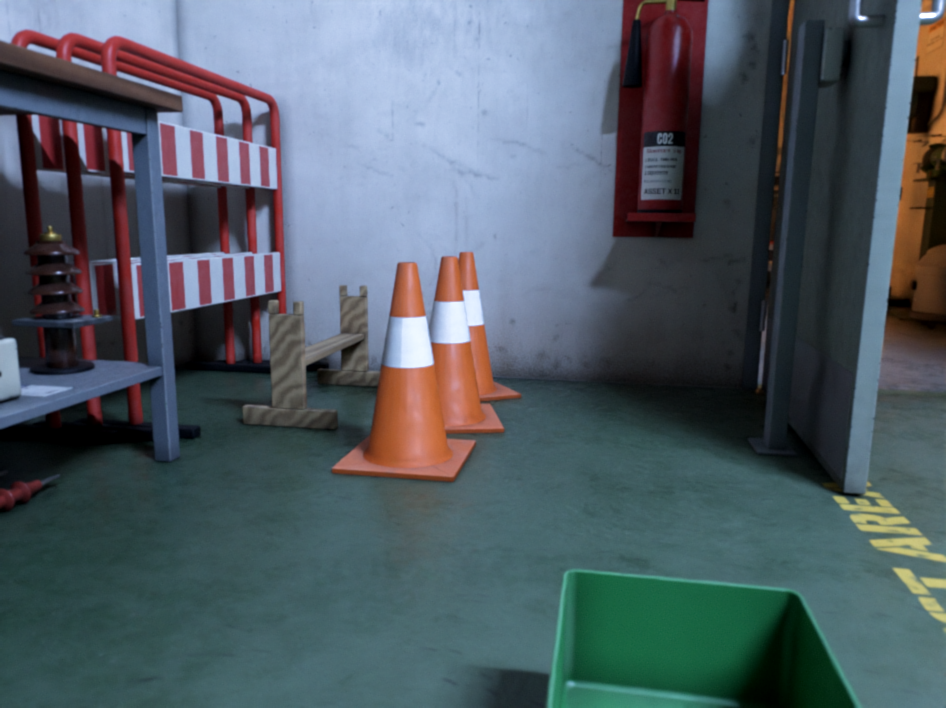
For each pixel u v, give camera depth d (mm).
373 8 2458
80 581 1097
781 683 763
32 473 1564
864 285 1409
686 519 1355
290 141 2591
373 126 2529
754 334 2422
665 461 1690
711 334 2451
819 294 1741
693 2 2279
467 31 2418
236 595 1061
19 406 1247
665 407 2197
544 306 2535
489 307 2570
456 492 1480
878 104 1379
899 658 923
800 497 1473
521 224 2499
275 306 1887
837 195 1629
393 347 1600
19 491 1375
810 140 1631
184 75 2127
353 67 2505
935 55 5020
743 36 2274
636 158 2390
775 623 754
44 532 1269
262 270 2496
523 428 1952
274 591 1074
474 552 1209
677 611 770
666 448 1789
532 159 2454
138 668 885
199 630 969
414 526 1311
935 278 3925
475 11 2402
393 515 1359
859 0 1372
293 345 1896
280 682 861
